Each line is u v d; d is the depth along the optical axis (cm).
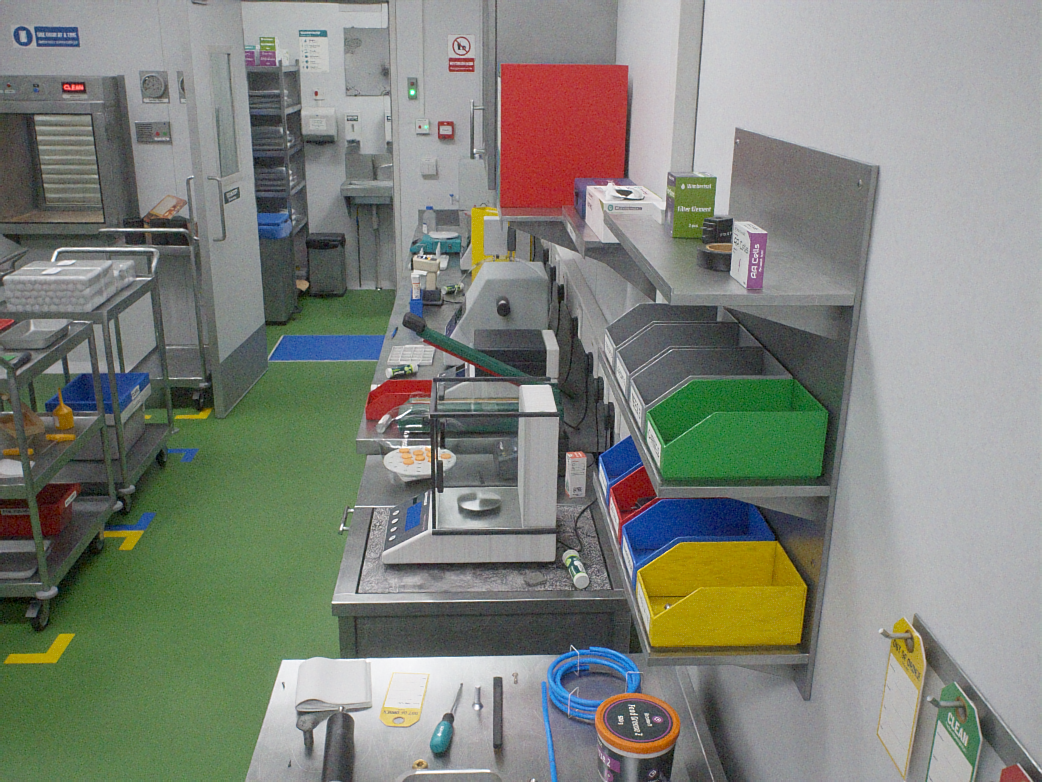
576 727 143.5
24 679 296.8
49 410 400.8
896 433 86.3
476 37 530.7
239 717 281.1
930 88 79.6
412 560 191.5
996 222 69.8
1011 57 67.8
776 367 114.4
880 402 89.6
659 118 191.3
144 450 423.3
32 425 354.9
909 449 83.7
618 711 133.7
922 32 81.0
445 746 137.1
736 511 126.2
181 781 256.4
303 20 723.2
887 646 88.3
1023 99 66.4
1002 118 69.0
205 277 482.8
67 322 343.1
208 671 301.7
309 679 150.4
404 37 528.9
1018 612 67.3
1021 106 66.6
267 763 135.5
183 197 550.8
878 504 90.1
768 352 118.0
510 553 192.1
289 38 726.8
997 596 69.9
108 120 515.2
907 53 83.7
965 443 74.3
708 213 119.5
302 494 422.4
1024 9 66.2
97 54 524.2
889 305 87.6
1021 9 66.5
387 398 259.6
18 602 337.8
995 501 70.1
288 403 530.6
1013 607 67.9
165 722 278.7
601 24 243.4
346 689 150.3
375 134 752.2
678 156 162.2
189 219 525.5
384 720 144.3
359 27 726.6
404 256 567.8
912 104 82.9
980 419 72.1
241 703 287.2
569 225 196.9
